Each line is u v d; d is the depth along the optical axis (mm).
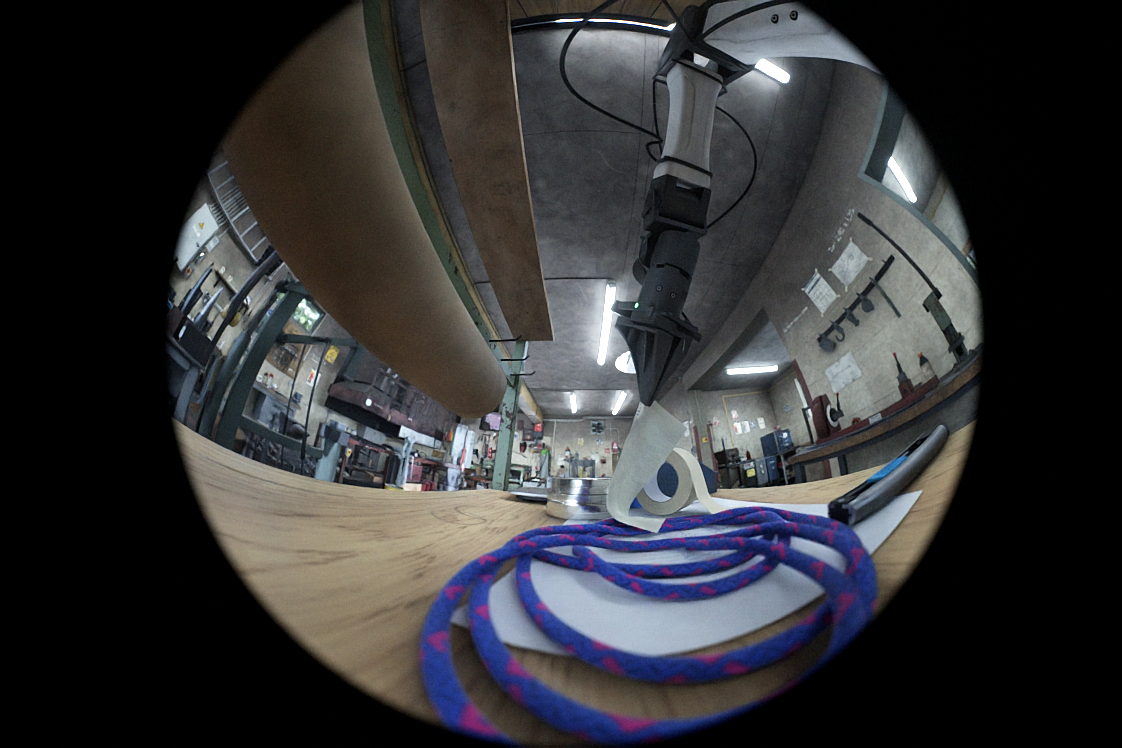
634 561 79
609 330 2677
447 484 2747
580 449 5403
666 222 218
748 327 1989
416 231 95
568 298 2242
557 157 1109
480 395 206
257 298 807
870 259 464
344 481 1707
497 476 438
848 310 698
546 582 58
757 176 970
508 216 339
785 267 1314
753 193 1094
